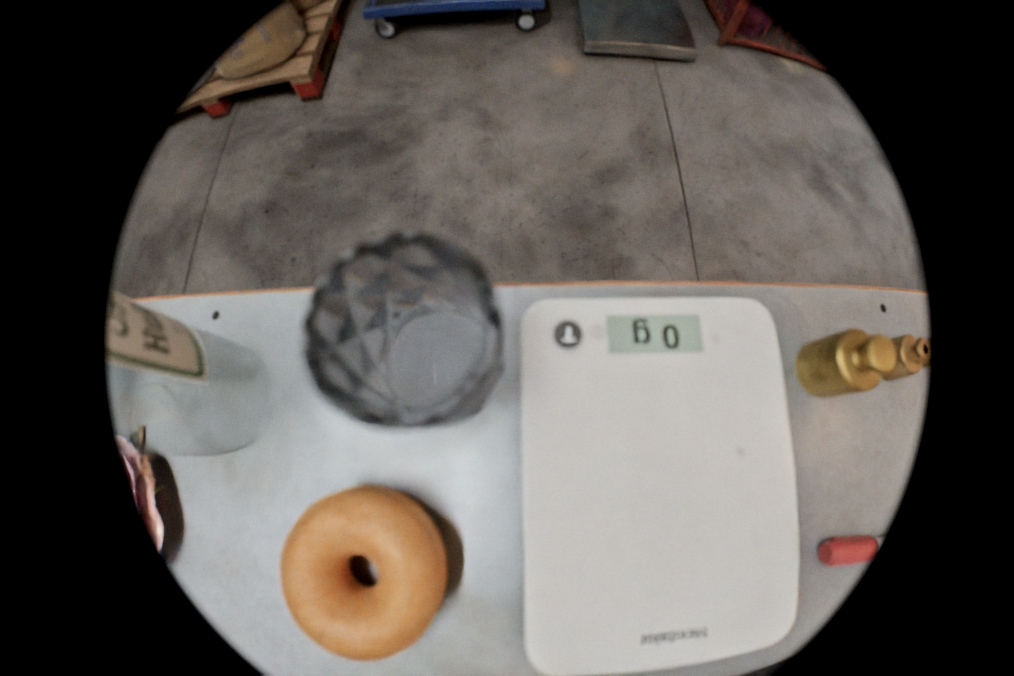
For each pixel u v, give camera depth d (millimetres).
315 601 167
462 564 208
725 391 214
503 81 1336
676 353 219
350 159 1252
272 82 1204
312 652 194
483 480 219
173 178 1254
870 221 1218
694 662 179
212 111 1271
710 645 181
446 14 1437
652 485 202
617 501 200
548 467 204
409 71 1351
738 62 1391
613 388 214
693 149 1269
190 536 207
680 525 197
